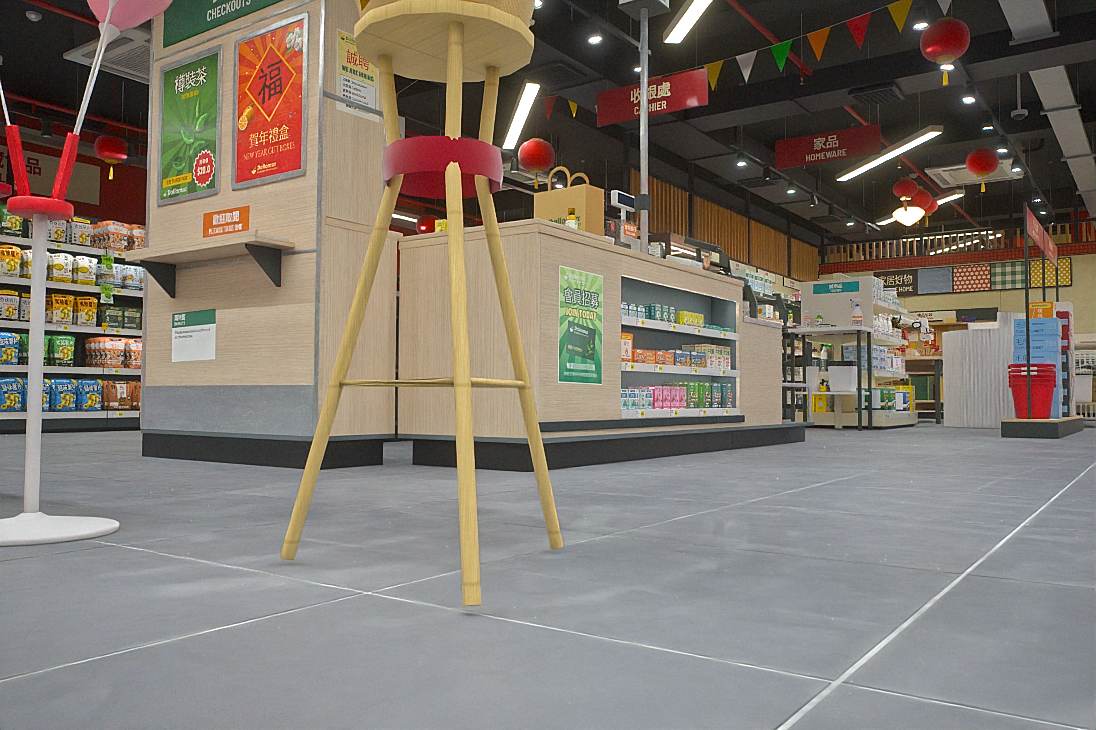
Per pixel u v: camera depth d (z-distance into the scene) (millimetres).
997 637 960
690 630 983
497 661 863
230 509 2006
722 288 4292
